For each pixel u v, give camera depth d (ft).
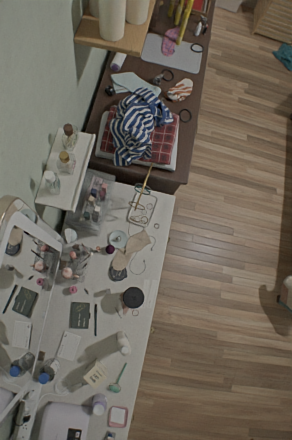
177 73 4.344
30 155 2.349
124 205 4.159
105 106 4.078
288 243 6.936
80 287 3.847
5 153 1.871
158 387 5.895
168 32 4.513
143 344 3.768
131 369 3.678
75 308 3.735
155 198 4.209
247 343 6.294
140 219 4.119
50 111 2.565
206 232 6.767
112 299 3.858
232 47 8.140
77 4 2.455
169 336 6.162
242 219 6.938
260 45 8.300
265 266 6.745
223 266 6.633
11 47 1.565
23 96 1.917
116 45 2.638
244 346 6.273
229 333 6.307
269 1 7.175
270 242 6.889
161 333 6.159
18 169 2.165
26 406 3.249
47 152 2.789
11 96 1.742
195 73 4.381
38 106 2.244
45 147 2.689
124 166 3.905
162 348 6.090
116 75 4.146
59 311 3.747
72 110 3.322
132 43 2.662
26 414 3.303
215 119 7.479
